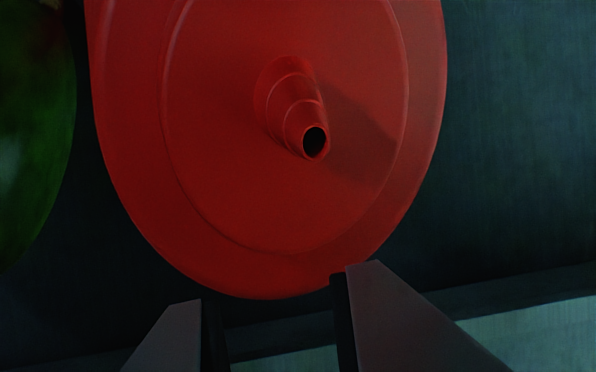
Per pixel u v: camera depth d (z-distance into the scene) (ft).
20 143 0.992
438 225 1.241
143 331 1.210
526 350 1.267
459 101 1.220
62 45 1.067
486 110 1.227
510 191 1.247
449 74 1.214
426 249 1.243
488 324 1.089
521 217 1.254
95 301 1.196
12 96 0.991
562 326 1.269
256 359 1.059
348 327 0.464
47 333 1.194
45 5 1.114
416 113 0.668
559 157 1.249
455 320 1.085
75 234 1.181
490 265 1.258
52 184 1.041
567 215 1.262
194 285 1.210
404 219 1.233
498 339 1.260
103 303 1.198
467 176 1.236
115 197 1.181
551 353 1.272
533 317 1.095
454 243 1.247
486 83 1.222
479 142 1.232
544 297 1.107
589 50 1.233
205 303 0.492
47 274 1.184
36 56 1.026
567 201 1.259
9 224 0.999
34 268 1.181
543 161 1.247
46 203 1.038
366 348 0.439
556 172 1.251
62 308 1.192
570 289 1.179
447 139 1.226
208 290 1.213
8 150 0.983
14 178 0.991
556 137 1.244
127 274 1.197
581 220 1.265
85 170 1.172
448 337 0.434
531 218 1.256
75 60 1.151
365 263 0.491
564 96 1.238
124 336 1.208
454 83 1.216
